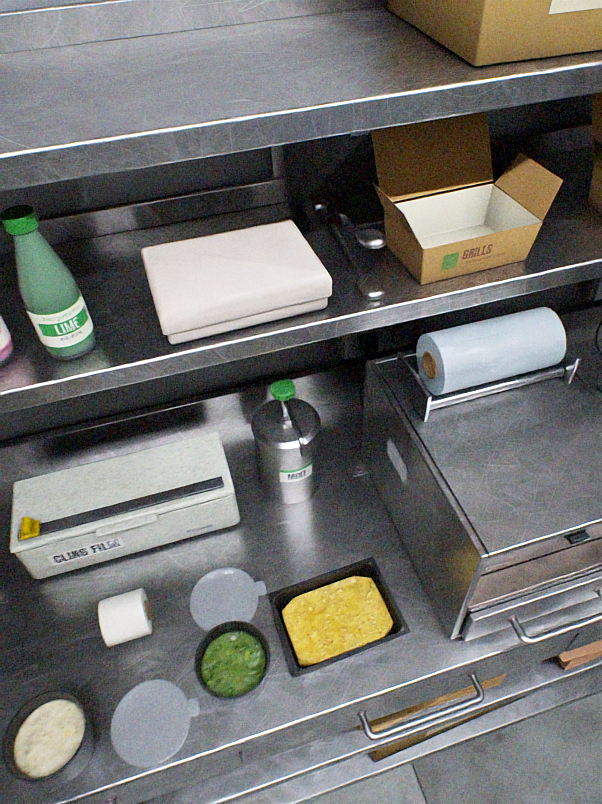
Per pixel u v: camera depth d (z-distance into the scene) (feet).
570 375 2.980
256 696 2.778
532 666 4.083
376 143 2.499
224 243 2.431
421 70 1.916
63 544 3.118
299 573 3.269
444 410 2.925
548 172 2.422
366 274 2.463
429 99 1.817
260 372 3.891
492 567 2.792
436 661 2.903
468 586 2.550
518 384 2.966
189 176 2.850
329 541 3.403
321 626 2.963
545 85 1.899
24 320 2.410
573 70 1.892
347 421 4.058
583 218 2.795
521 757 4.999
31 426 3.636
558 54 1.937
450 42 2.017
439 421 2.875
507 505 2.519
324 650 2.872
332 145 2.152
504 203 2.625
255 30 2.342
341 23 2.364
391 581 3.212
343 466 3.784
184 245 2.433
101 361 2.206
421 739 4.452
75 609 3.174
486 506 2.520
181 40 2.284
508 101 1.900
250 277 2.246
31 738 2.573
